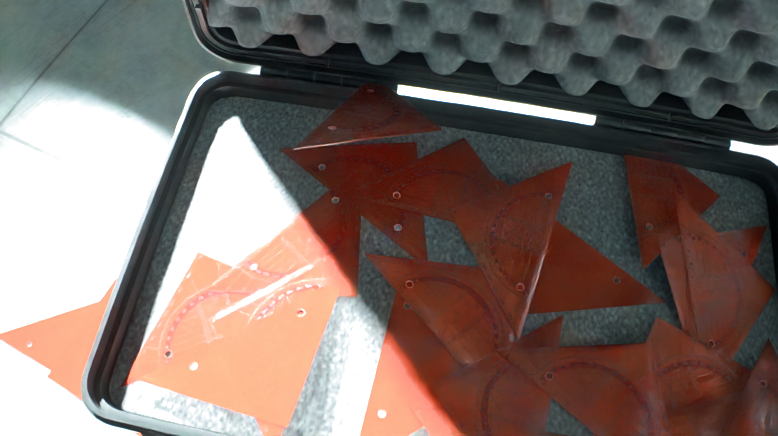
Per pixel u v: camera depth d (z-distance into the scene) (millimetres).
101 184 626
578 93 471
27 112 668
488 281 440
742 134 476
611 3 388
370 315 433
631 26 403
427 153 494
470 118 497
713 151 477
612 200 477
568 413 404
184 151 480
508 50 469
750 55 414
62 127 658
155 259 450
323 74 501
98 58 704
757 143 475
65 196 619
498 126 495
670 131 482
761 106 457
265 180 481
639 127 483
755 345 425
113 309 412
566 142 496
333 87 495
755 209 476
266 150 494
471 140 501
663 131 482
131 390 406
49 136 653
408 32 455
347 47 496
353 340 425
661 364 410
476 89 493
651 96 465
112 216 609
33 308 564
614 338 427
